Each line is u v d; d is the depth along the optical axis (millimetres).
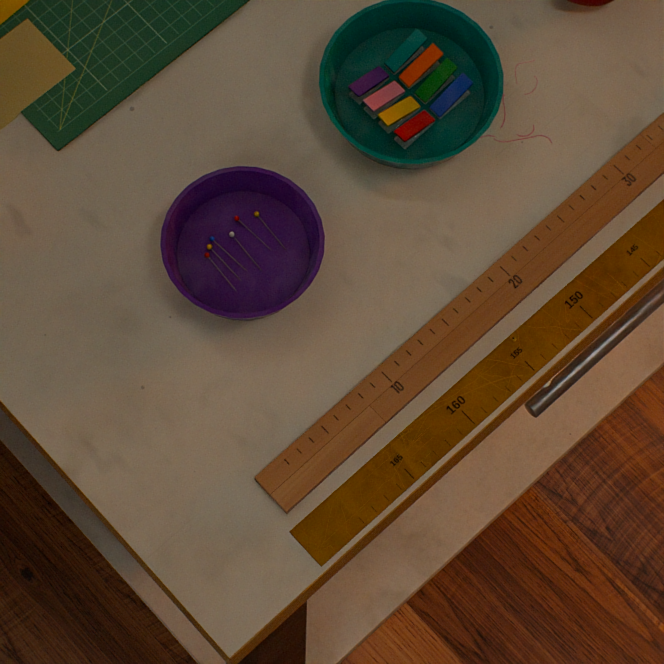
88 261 1097
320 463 1047
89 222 1106
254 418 1063
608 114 1136
